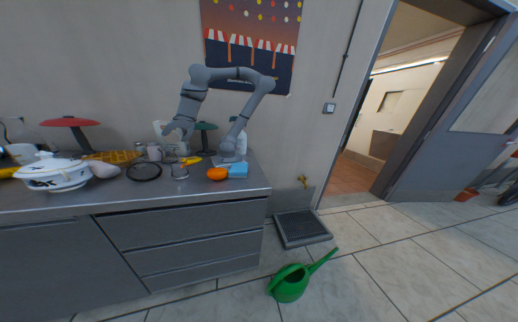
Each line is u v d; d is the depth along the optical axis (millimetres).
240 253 688
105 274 520
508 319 753
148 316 671
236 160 650
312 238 1079
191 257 601
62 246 417
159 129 622
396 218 1443
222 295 764
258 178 546
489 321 739
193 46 611
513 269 1017
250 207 540
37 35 494
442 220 1462
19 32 481
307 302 761
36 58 518
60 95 582
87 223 401
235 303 736
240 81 719
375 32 769
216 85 701
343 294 806
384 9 725
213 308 713
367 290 833
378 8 716
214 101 736
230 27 609
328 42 735
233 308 718
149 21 543
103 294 574
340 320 704
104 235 436
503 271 998
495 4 864
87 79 578
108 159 547
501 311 783
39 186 354
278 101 821
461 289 872
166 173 533
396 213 1518
